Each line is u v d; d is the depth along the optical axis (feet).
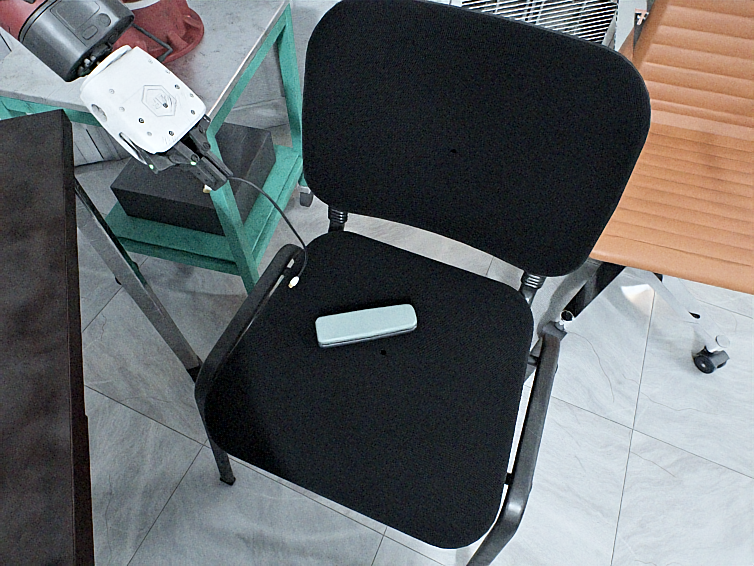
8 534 1.171
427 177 2.542
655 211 3.222
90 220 2.296
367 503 2.153
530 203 2.374
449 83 2.169
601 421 3.870
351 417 2.253
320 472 2.193
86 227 2.321
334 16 2.081
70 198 1.800
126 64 1.760
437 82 2.182
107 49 1.757
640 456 3.729
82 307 4.307
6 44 4.107
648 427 3.853
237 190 3.687
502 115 2.169
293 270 2.709
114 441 3.692
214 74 2.827
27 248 1.626
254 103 5.362
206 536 3.364
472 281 2.685
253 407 2.281
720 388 4.045
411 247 4.756
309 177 2.704
